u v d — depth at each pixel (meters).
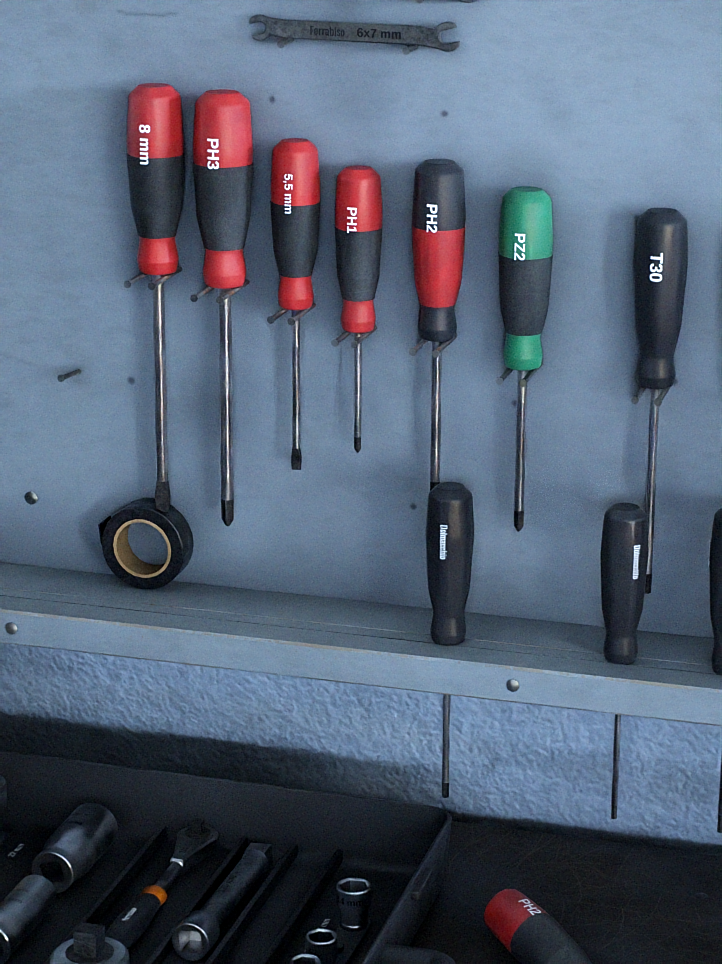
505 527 1.459
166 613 1.477
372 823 1.446
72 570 1.548
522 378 1.410
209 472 1.503
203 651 1.449
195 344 1.481
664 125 1.363
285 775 1.584
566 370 1.420
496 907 1.359
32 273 1.498
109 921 1.387
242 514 1.505
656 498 1.428
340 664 1.426
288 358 1.467
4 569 1.549
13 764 1.505
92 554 1.543
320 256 1.443
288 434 1.481
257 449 1.490
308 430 1.477
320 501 1.488
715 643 1.386
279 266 1.428
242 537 1.510
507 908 1.353
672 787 1.511
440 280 1.396
